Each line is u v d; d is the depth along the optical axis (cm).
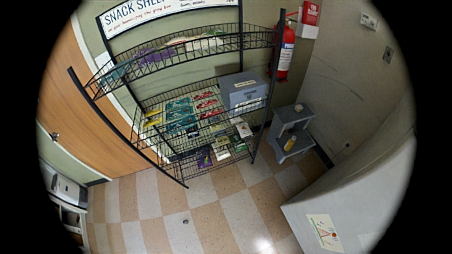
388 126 28.8
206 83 80.3
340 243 26.7
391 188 11.2
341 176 42.6
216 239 84.4
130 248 68.1
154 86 69.7
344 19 46.8
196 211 101.5
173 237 84.1
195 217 97.8
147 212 97.9
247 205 103.4
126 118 74.2
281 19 32.6
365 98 59.5
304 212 55.9
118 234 75.2
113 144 84.7
